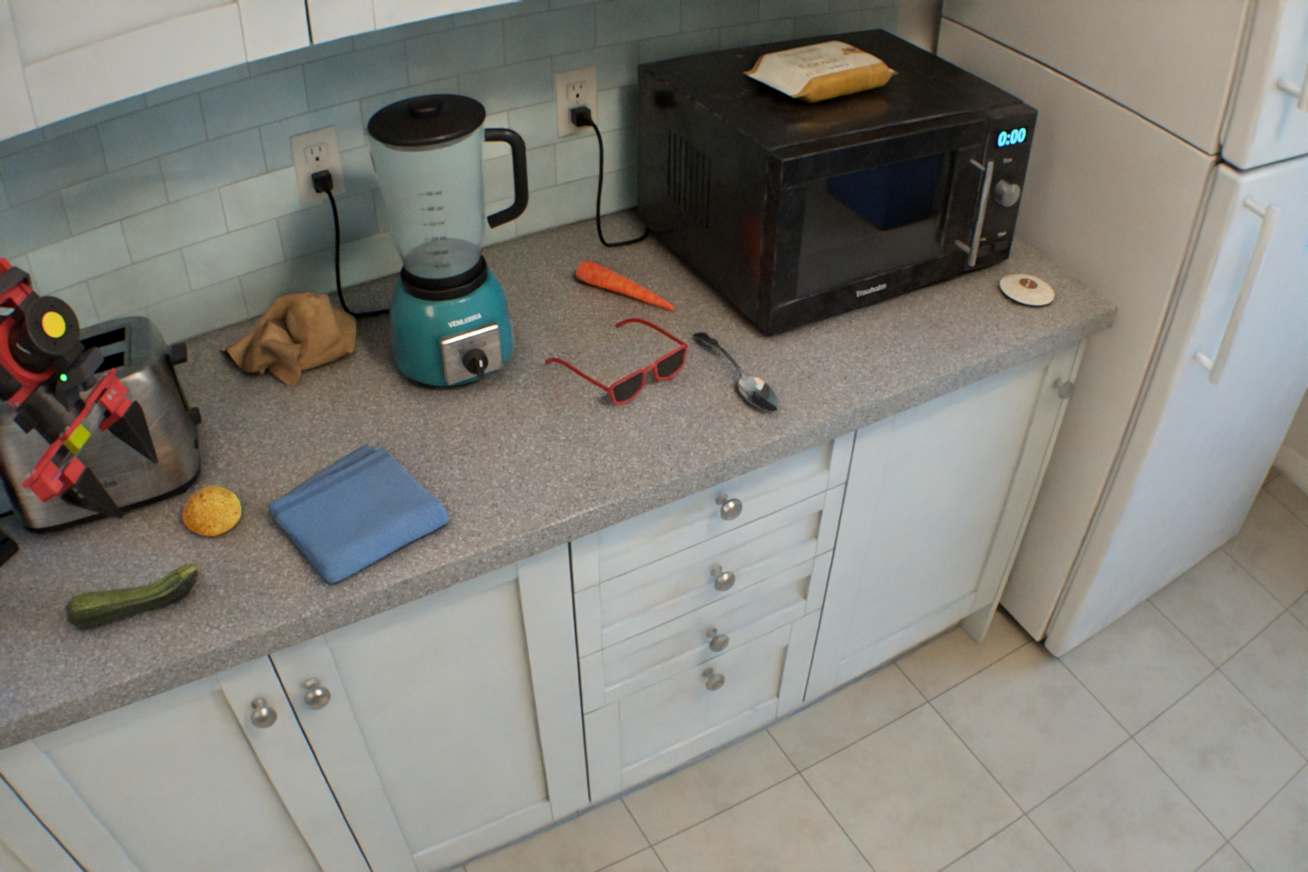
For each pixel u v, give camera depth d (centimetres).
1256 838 174.7
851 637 184.2
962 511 177.1
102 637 103.9
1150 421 165.4
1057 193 168.1
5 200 118.3
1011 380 159.8
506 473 125.0
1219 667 209.0
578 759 161.4
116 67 89.2
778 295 140.2
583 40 150.7
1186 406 166.4
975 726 201.2
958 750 197.0
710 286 156.2
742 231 140.7
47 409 82.5
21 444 106.2
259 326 141.2
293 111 134.6
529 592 130.3
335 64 133.5
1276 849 172.1
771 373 140.1
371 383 138.3
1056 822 182.8
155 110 123.5
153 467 116.3
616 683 154.1
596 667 147.8
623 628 145.2
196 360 142.8
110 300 136.2
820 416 133.3
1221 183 135.4
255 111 131.6
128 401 91.0
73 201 124.3
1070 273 172.1
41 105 86.9
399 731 135.8
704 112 138.5
